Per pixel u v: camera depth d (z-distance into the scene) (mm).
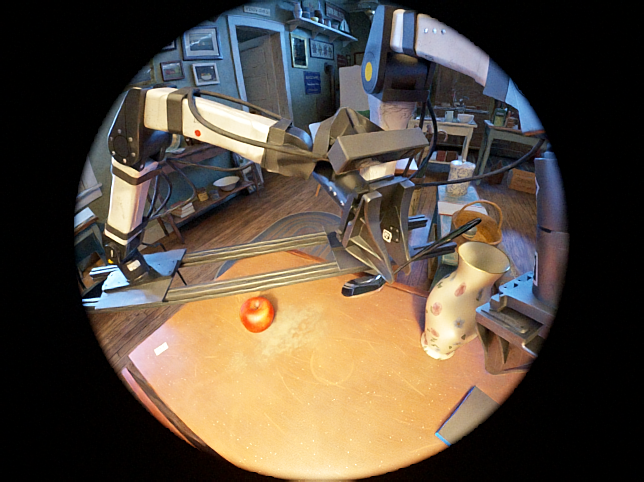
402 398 296
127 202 349
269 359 362
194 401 301
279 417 286
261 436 264
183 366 350
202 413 287
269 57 2870
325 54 3692
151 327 1224
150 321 1262
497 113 2165
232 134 228
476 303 247
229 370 346
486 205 2229
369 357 355
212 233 2094
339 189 295
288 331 405
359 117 270
